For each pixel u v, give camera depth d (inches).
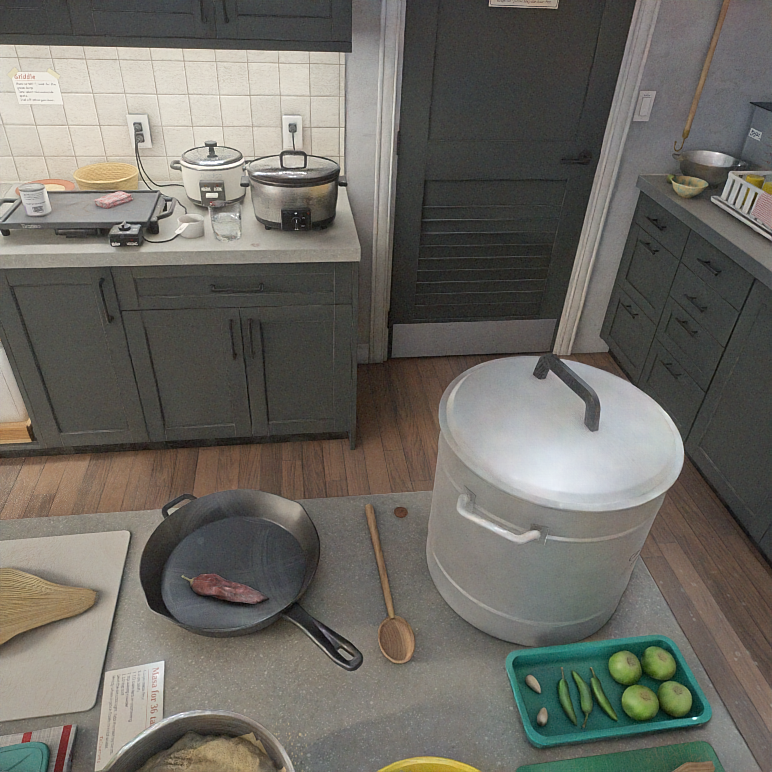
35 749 29.91
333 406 98.40
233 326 87.52
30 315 82.90
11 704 32.16
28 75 88.09
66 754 30.13
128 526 41.87
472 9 91.26
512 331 124.88
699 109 103.87
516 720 32.72
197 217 83.87
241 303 85.63
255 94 93.40
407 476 99.43
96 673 33.63
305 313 87.83
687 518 94.74
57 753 30.13
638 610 38.31
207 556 39.48
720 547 90.52
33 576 37.68
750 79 102.10
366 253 111.05
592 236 114.36
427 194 106.56
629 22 94.75
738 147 108.64
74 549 40.01
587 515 29.42
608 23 94.44
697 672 35.25
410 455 103.35
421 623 37.00
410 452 103.93
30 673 33.49
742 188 92.63
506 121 101.20
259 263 82.59
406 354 124.75
